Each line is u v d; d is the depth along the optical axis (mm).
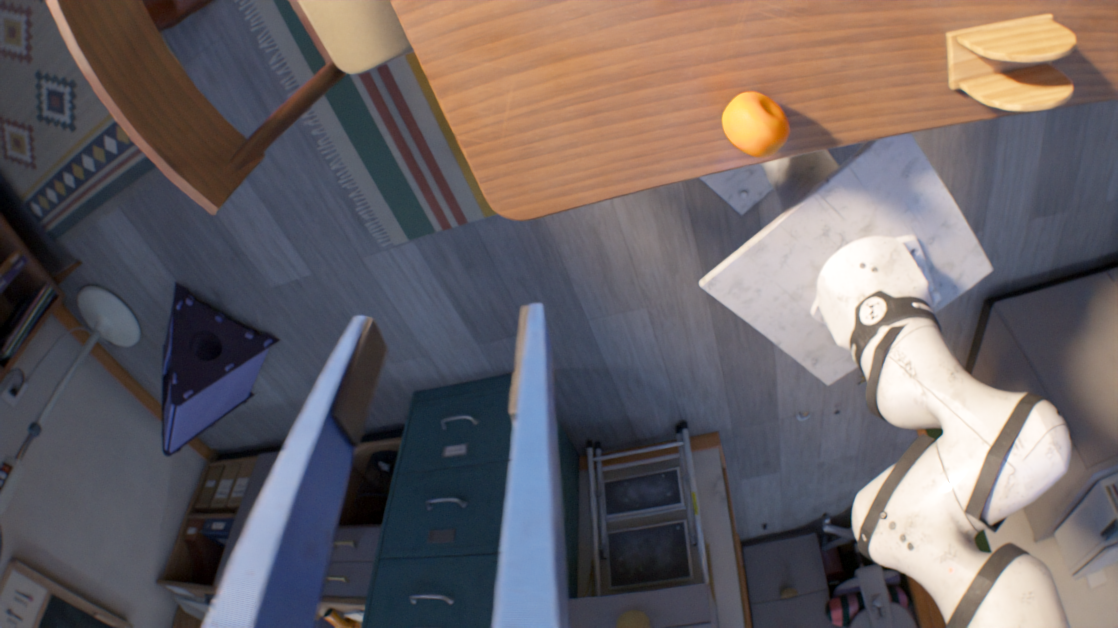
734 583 1703
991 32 396
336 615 1612
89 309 1691
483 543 1460
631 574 1812
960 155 1275
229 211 1450
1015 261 1517
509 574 82
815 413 2078
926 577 420
